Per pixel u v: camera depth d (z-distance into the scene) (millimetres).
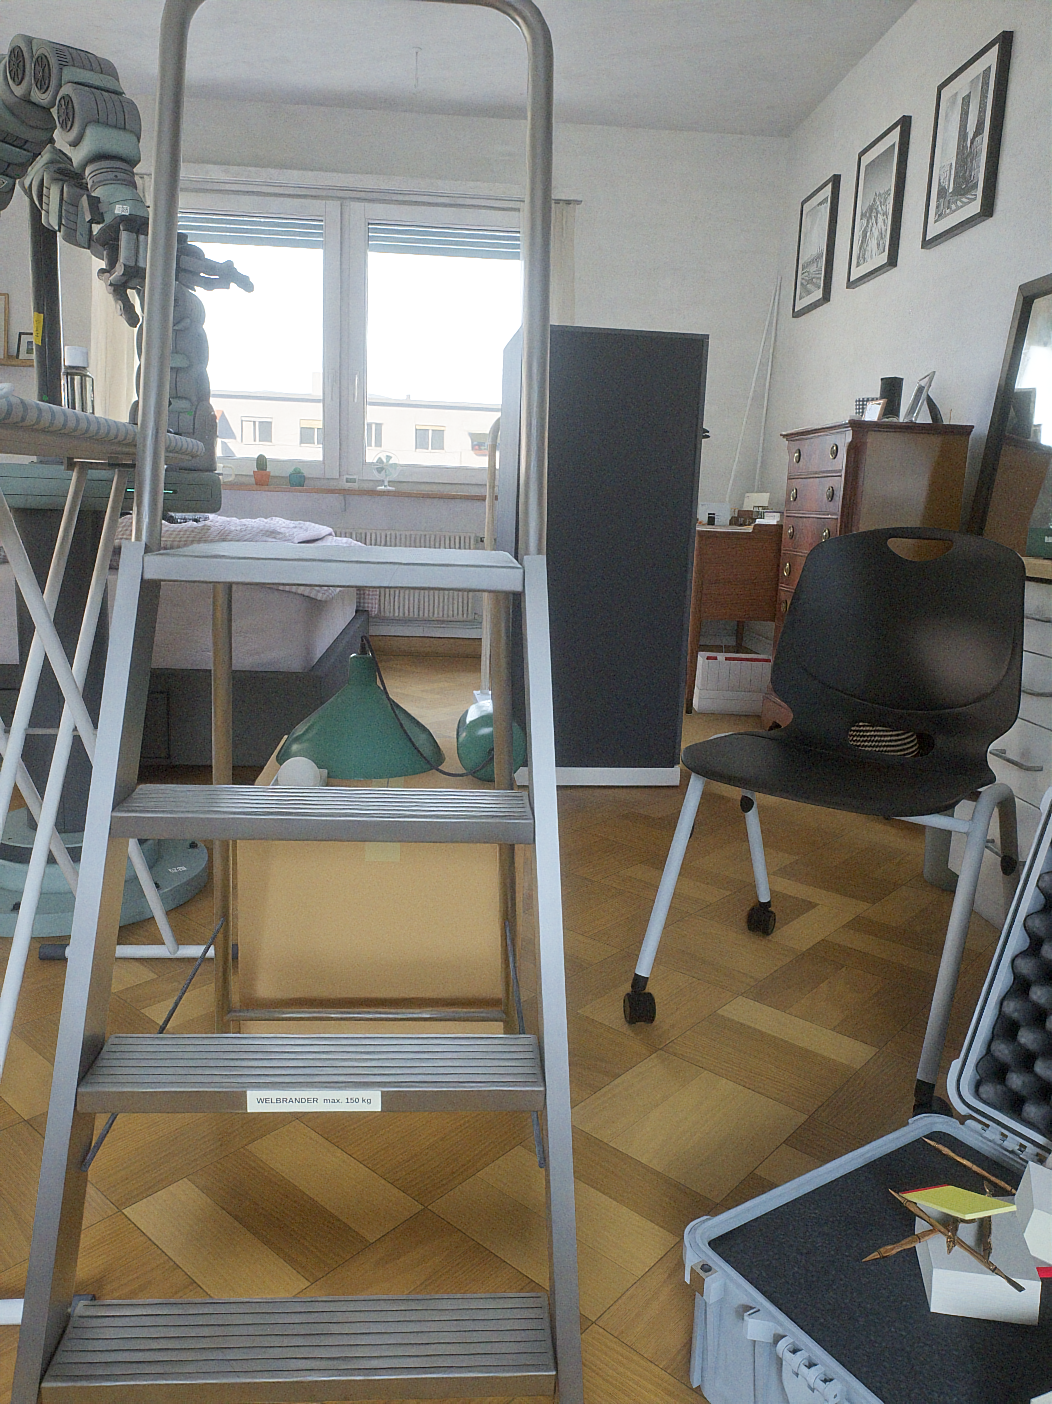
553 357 2794
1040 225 2942
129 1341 773
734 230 5294
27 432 848
